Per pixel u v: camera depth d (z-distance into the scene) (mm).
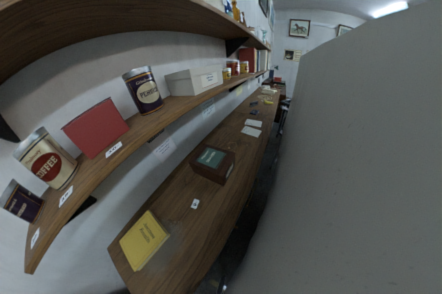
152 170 476
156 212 417
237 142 735
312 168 163
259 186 1356
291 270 77
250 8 711
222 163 478
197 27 320
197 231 357
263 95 1487
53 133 102
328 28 1271
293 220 152
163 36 288
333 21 1052
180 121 561
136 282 176
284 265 96
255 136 764
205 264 262
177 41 350
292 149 372
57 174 79
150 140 428
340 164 89
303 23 1542
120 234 314
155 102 268
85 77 144
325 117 155
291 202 206
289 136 533
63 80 93
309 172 171
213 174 458
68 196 81
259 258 200
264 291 87
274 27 2048
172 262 261
